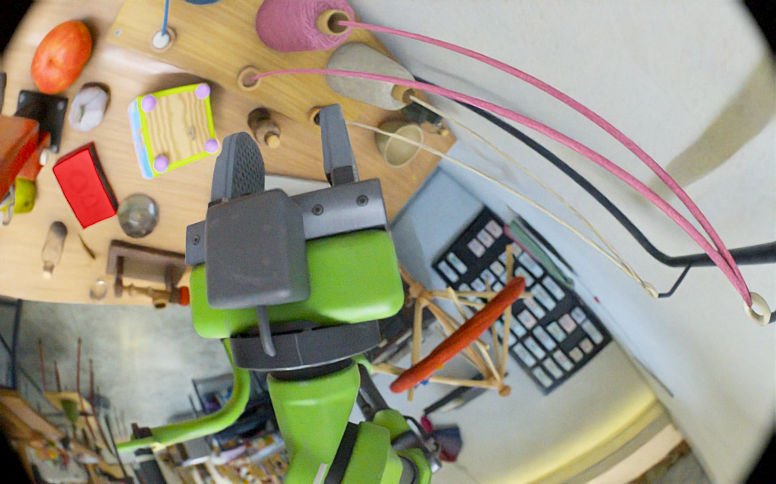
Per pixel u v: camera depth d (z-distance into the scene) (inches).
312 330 3.17
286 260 2.69
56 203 5.64
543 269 70.39
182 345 68.94
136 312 46.56
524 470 61.23
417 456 6.63
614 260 6.04
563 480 45.55
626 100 4.27
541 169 15.26
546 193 18.76
